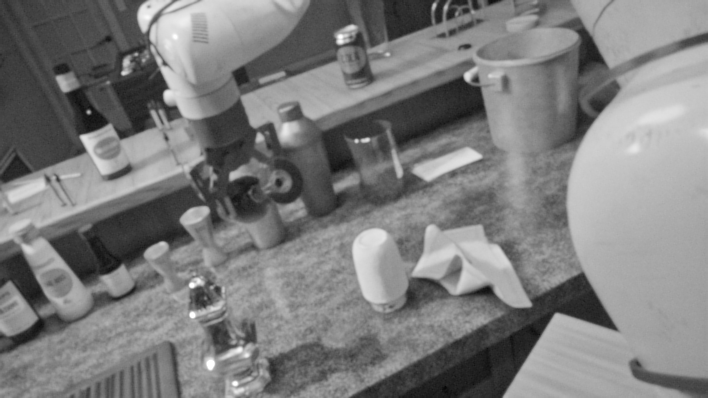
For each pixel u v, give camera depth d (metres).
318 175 0.938
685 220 0.148
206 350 0.620
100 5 4.887
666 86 0.158
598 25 0.215
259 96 1.253
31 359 0.823
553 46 1.022
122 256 1.047
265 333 0.735
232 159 0.673
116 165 0.985
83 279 1.008
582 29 1.279
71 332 0.860
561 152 0.964
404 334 0.665
